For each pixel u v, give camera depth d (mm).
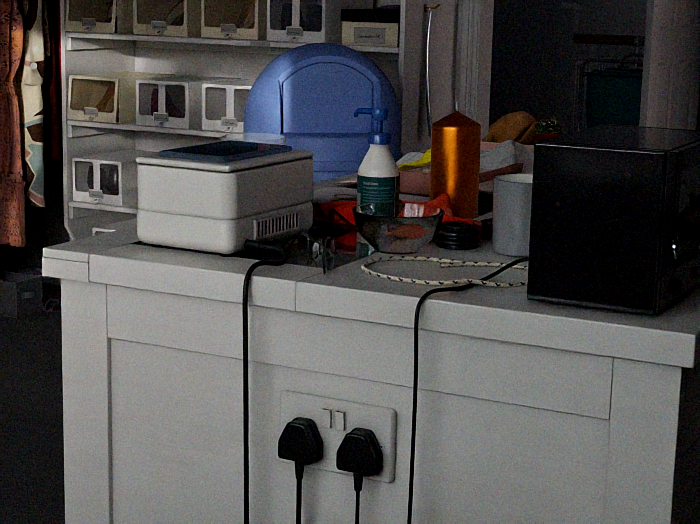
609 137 1518
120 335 1719
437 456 1555
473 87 4808
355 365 1575
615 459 1452
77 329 1747
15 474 3597
